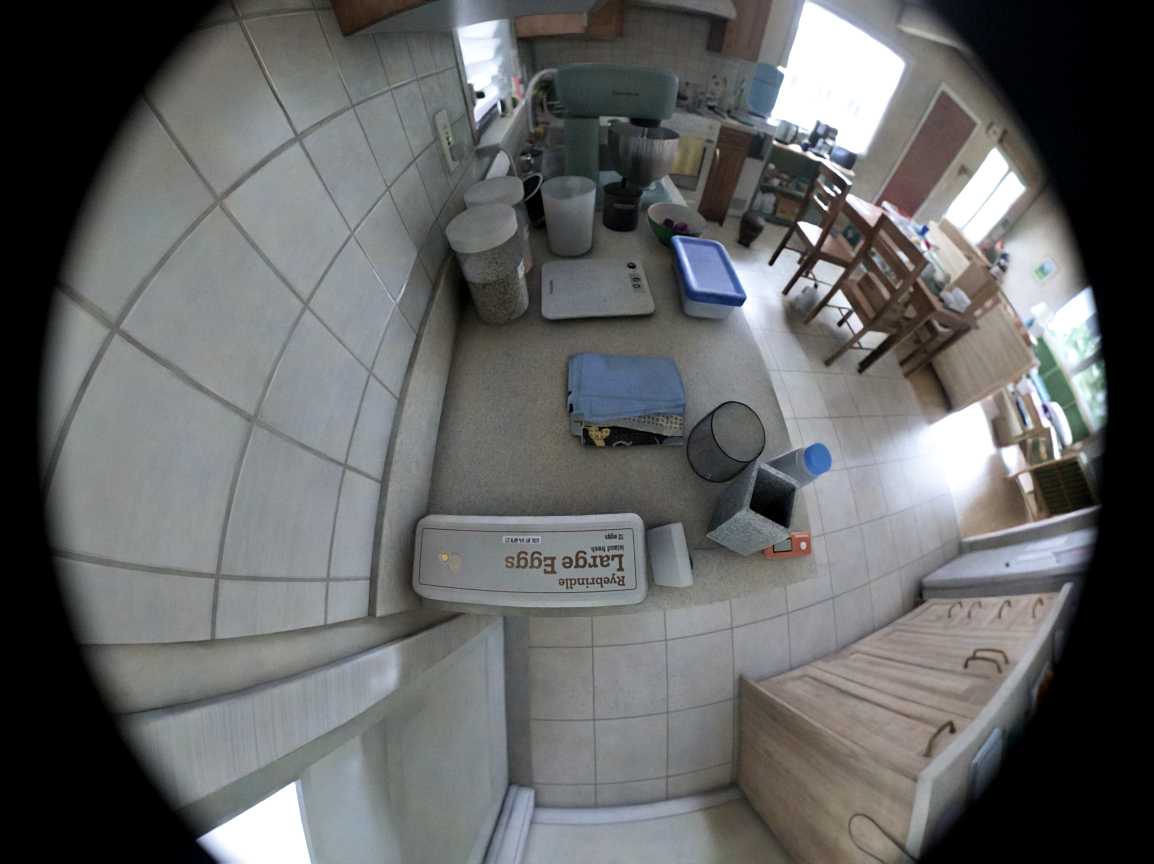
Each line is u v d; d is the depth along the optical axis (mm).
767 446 398
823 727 437
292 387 172
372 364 281
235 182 86
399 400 337
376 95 191
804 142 1483
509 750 840
